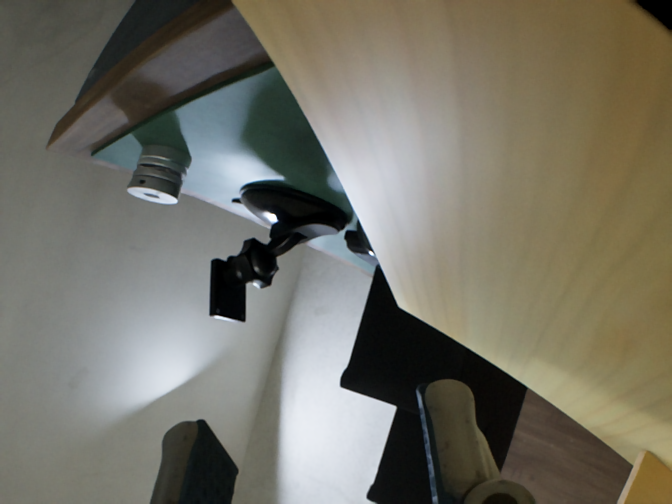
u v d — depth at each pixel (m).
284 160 0.221
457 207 0.079
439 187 0.076
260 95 0.149
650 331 0.068
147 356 0.832
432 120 0.056
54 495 0.800
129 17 0.195
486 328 0.137
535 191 0.058
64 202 0.621
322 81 0.061
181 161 0.236
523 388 0.444
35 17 0.397
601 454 0.537
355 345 0.345
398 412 0.428
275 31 0.050
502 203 0.067
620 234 0.051
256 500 1.038
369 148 0.076
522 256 0.080
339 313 0.897
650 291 0.057
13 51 0.419
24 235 0.601
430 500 0.409
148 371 0.845
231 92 0.150
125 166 0.281
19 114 0.496
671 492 0.119
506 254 0.084
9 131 0.501
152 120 0.191
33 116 0.514
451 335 0.173
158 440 0.912
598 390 0.114
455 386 0.109
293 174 0.240
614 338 0.082
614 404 0.114
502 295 0.105
